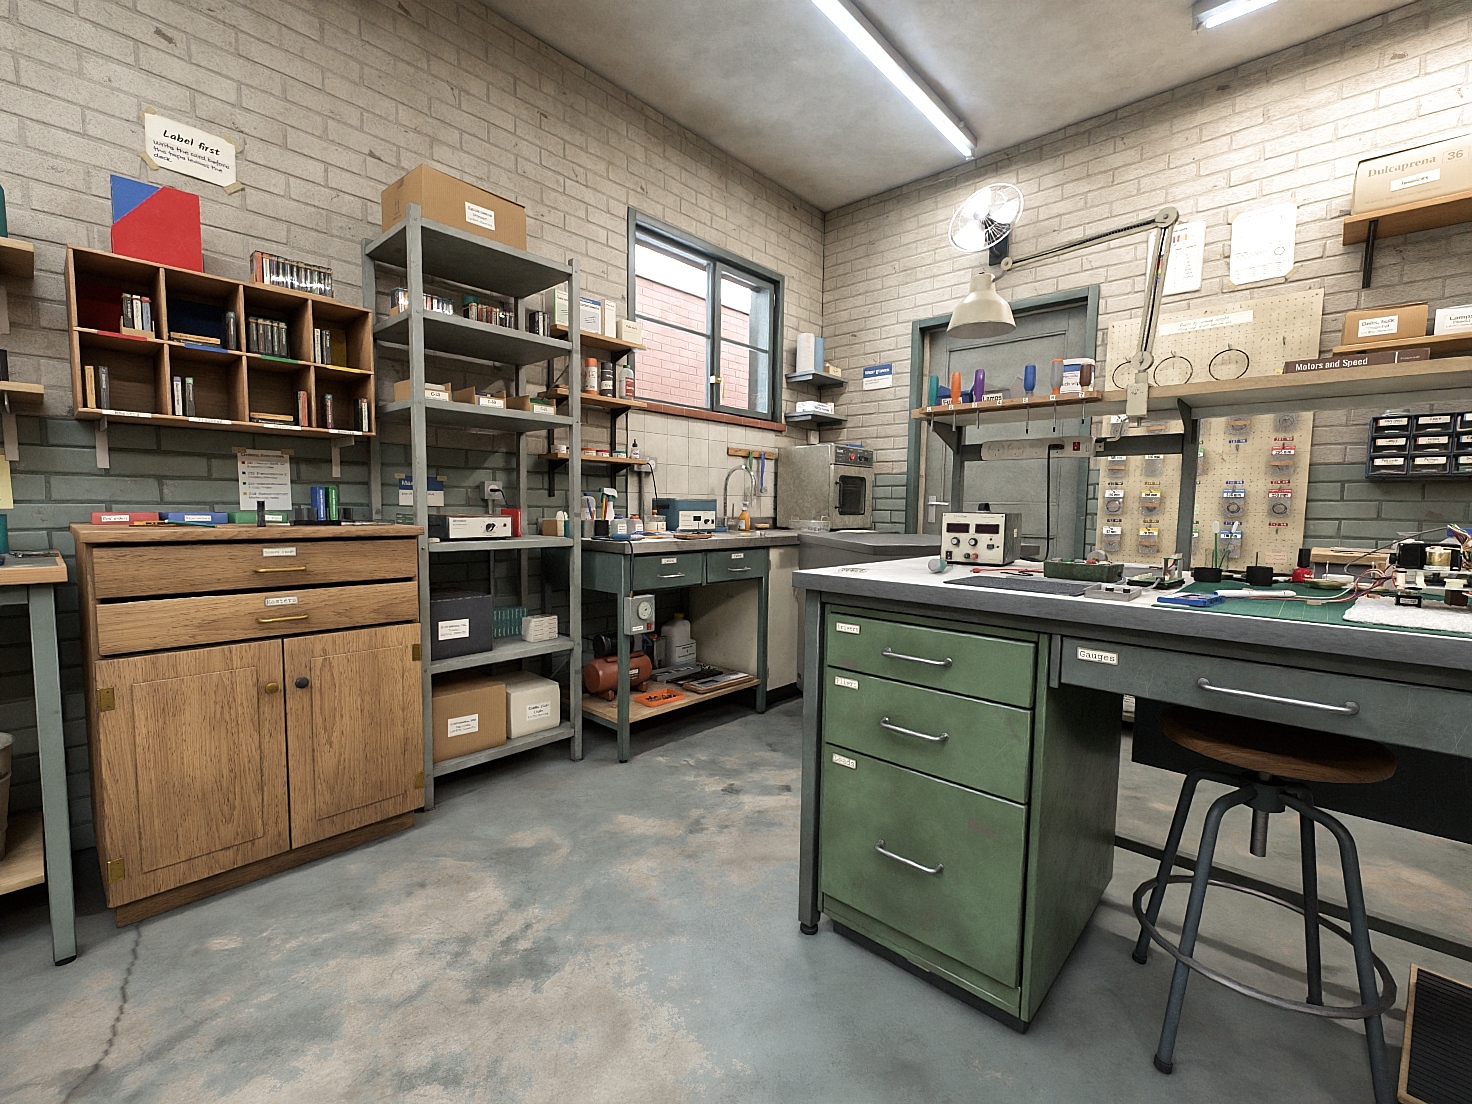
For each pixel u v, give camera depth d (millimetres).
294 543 1639
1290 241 2642
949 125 3107
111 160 1754
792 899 1620
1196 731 1151
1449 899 1669
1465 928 1553
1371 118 2476
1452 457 2258
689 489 3411
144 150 1800
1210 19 2385
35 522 1691
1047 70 2779
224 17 1908
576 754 2460
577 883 1674
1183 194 2883
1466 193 2146
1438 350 2339
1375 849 1911
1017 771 1141
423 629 2006
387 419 2305
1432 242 2385
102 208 1746
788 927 1512
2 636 1661
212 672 1533
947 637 1217
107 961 1371
